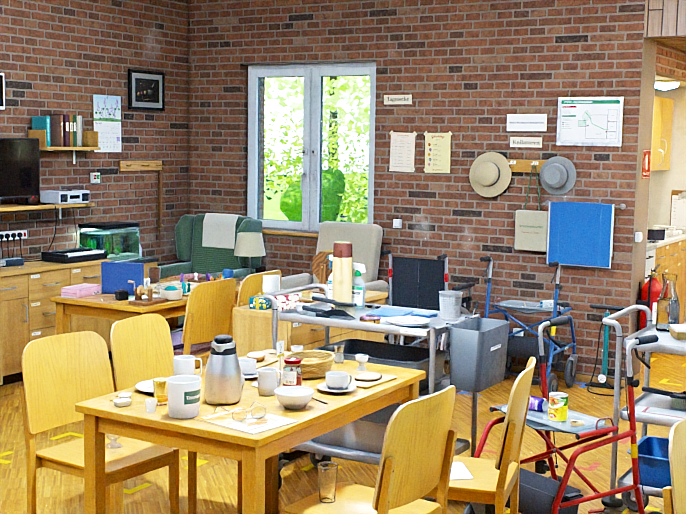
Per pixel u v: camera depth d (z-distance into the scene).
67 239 7.960
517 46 7.497
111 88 8.252
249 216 8.949
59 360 4.184
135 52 8.451
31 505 4.041
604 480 5.278
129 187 8.508
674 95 9.300
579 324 7.442
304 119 8.576
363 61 8.209
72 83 7.891
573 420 4.192
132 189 8.540
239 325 5.457
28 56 7.509
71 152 7.936
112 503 4.388
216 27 8.838
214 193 9.007
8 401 6.652
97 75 8.107
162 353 4.770
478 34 7.638
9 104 7.393
